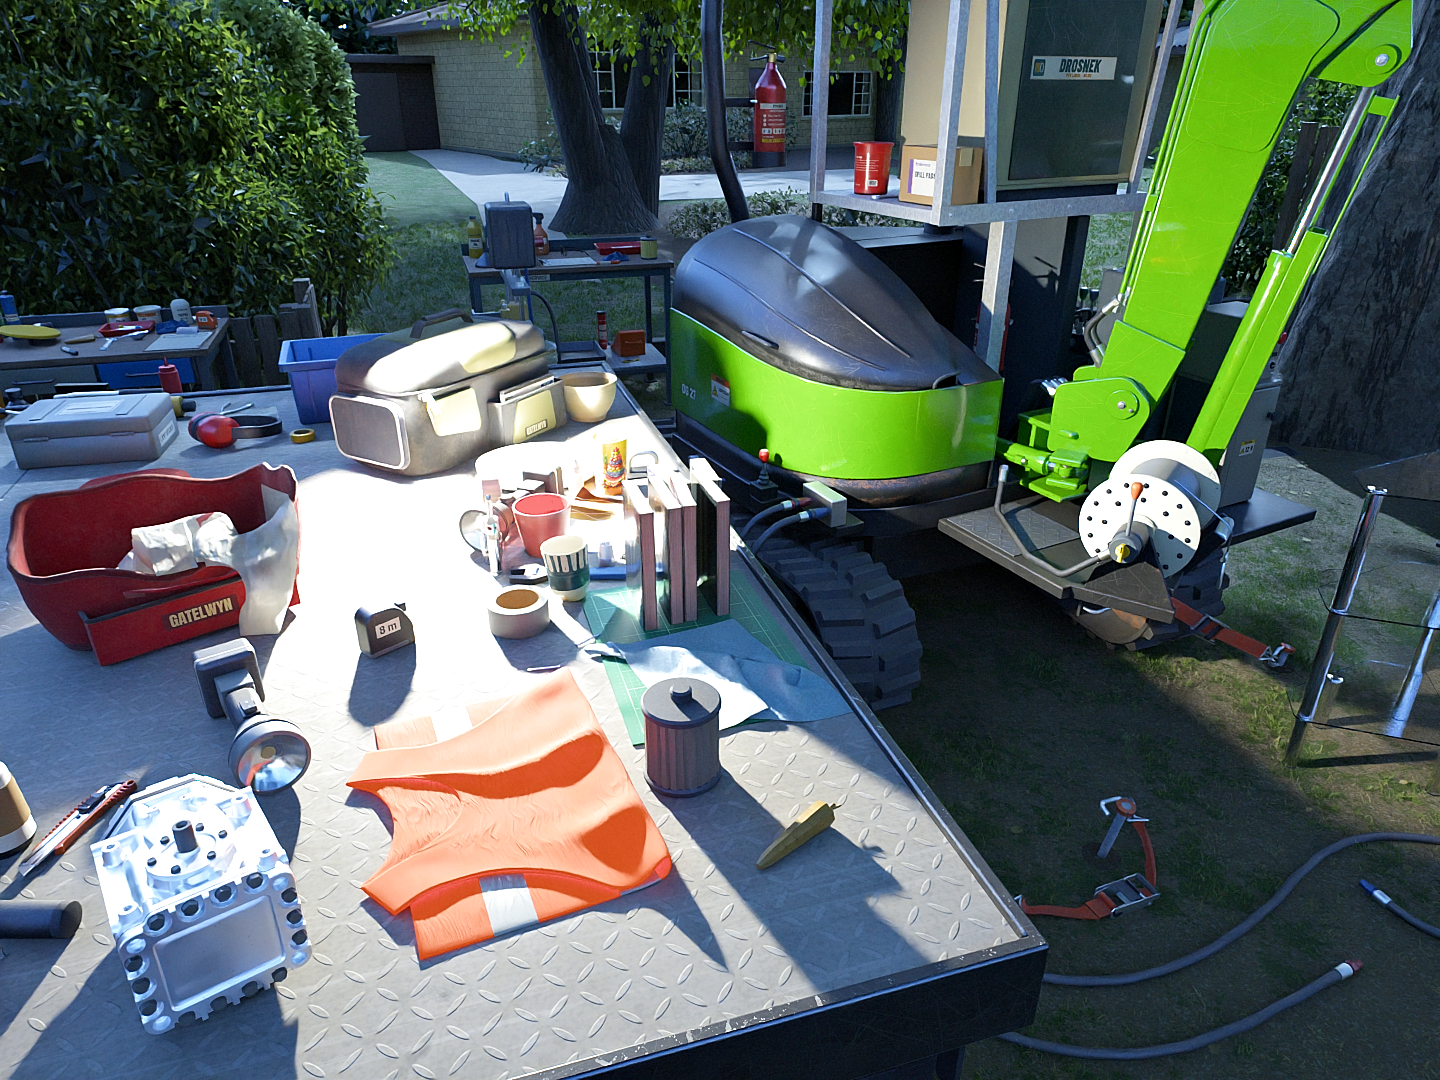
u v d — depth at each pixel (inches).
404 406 82.38
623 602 65.17
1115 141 124.73
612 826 44.18
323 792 47.84
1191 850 97.60
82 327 179.35
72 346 166.44
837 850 44.29
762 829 45.52
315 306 222.90
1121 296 110.32
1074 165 122.98
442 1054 34.95
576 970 38.27
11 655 59.23
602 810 45.40
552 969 38.31
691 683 48.38
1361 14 89.94
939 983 37.64
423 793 47.32
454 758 49.66
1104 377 113.76
